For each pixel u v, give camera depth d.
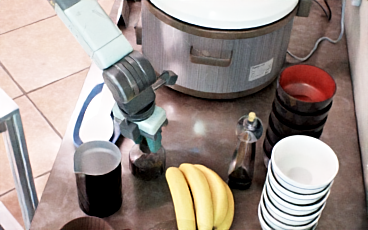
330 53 1.579
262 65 1.358
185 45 1.300
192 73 1.348
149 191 1.212
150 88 1.041
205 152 1.298
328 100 1.067
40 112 2.469
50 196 1.189
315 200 1.013
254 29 1.259
